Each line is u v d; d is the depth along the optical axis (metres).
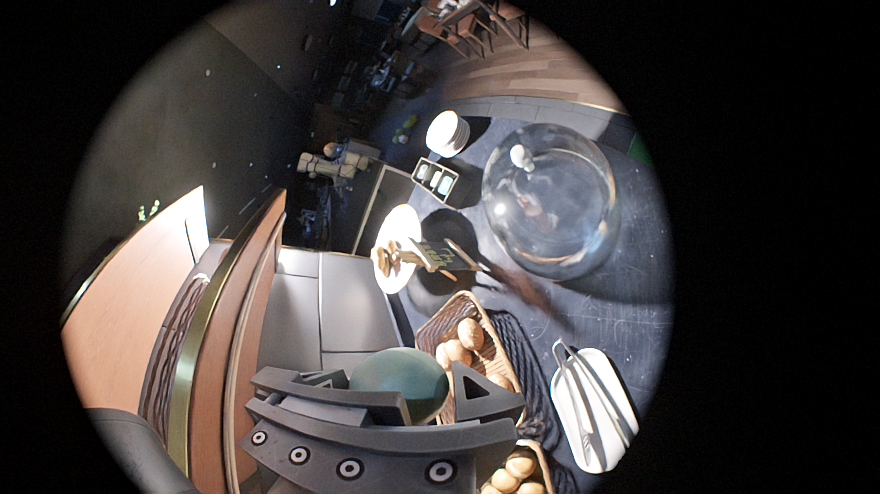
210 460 0.063
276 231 0.455
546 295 0.205
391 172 2.489
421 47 1.634
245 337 0.285
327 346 0.478
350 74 5.507
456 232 0.446
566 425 0.081
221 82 0.606
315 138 8.340
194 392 0.091
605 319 0.084
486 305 0.338
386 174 2.672
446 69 1.226
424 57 1.645
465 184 0.381
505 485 0.090
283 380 0.075
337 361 0.455
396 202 2.256
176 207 0.296
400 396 0.052
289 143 5.079
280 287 0.575
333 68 5.028
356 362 0.471
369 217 3.245
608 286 0.085
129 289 0.145
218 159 1.478
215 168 1.502
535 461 0.089
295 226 9.366
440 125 0.402
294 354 0.426
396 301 0.677
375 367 0.099
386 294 0.689
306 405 0.058
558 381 0.137
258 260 0.356
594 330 0.101
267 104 1.985
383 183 2.759
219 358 0.162
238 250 0.246
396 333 0.580
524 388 0.202
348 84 6.034
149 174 0.465
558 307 0.178
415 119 2.079
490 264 0.338
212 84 0.519
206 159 1.216
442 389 0.081
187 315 0.168
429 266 0.315
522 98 0.516
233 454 0.097
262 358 0.382
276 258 0.571
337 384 0.108
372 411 0.051
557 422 0.104
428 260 0.325
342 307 0.603
